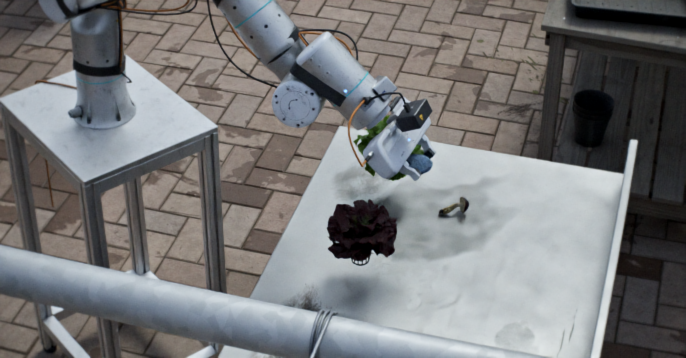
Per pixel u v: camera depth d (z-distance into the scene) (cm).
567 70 504.5
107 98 306.7
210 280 338.9
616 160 410.1
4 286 86.9
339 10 541.8
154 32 524.6
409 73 501.0
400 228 282.3
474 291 265.3
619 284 398.5
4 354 367.9
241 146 458.5
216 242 331.0
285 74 269.8
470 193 293.2
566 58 512.3
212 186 319.6
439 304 261.9
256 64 505.1
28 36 522.5
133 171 300.5
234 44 517.1
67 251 407.8
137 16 535.9
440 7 545.5
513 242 278.8
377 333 81.6
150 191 435.0
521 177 298.6
